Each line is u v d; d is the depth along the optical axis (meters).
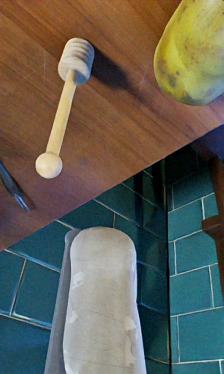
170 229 0.926
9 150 0.300
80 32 0.206
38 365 0.509
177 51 0.163
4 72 0.234
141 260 0.796
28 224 0.407
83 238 0.058
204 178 0.928
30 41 0.214
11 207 0.378
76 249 0.056
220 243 0.775
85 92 0.242
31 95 0.249
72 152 0.295
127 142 0.280
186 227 0.884
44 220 0.396
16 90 0.246
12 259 0.554
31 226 0.410
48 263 0.602
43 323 0.545
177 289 0.803
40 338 0.530
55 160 0.146
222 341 0.656
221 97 0.236
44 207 0.373
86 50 0.206
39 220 0.397
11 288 0.531
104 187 0.333
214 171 0.679
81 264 0.053
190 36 0.148
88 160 0.302
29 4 0.195
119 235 0.059
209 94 0.182
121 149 0.287
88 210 0.738
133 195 0.888
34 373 0.500
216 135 0.647
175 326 0.754
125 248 0.056
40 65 0.227
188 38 0.149
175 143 0.276
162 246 0.884
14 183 0.340
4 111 0.263
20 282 0.549
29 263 0.574
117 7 0.193
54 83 0.238
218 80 0.170
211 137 0.652
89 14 0.197
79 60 0.194
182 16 0.149
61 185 0.337
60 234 0.651
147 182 0.968
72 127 0.271
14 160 0.311
